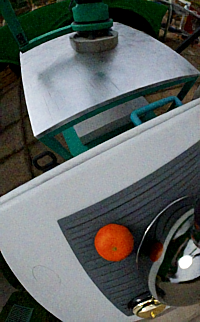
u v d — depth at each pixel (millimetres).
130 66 267
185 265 61
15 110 957
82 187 180
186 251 71
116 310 106
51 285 135
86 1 133
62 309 110
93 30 226
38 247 159
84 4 146
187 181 164
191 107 229
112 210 165
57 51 323
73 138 653
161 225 127
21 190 214
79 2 135
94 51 290
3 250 157
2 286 323
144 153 185
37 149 826
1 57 693
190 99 836
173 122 196
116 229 132
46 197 181
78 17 189
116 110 562
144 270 102
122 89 245
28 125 891
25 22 472
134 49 293
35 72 297
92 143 636
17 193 213
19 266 147
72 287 134
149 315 59
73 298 124
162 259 86
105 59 282
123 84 249
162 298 54
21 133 879
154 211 157
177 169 169
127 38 321
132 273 133
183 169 170
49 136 266
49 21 584
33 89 274
